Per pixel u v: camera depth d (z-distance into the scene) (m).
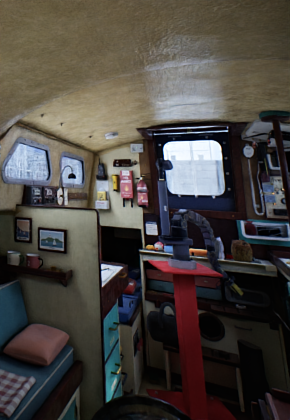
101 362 1.624
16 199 2.032
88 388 1.627
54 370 1.468
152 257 2.654
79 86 1.319
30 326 1.700
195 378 2.032
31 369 1.454
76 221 1.833
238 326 2.299
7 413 1.146
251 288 2.406
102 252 4.088
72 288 1.766
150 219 2.984
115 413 1.319
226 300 2.495
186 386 2.047
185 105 2.041
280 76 1.427
